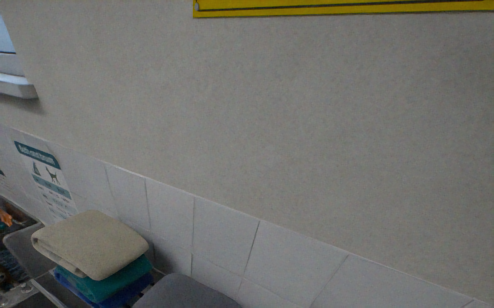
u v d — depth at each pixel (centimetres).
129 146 46.2
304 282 39.0
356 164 25.9
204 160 37.6
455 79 18.8
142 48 32.8
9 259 192.1
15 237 102.4
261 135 30.1
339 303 37.3
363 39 20.4
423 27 18.2
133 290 52.9
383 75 20.9
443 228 24.6
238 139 32.2
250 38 25.0
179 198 45.3
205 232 46.6
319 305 40.0
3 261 189.3
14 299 120.5
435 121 20.7
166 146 40.6
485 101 18.5
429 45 18.6
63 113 52.8
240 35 25.4
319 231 33.0
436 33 18.0
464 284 26.4
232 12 24.5
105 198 62.6
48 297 52.9
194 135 36.0
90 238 44.9
